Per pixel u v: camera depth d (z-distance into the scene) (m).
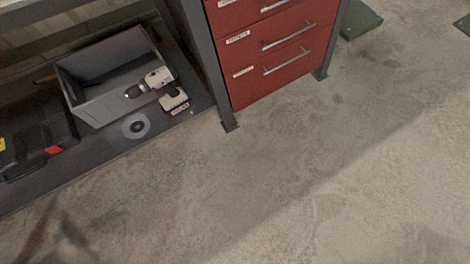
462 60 1.500
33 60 1.227
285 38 0.904
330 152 1.241
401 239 1.061
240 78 1.011
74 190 1.167
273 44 0.892
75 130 1.072
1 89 1.199
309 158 1.228
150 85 0.920
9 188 0.983
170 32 1.442
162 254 1.043
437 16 1.672
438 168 1.200
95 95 1.165
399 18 1.666
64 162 1.030
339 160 1.222
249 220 1.101
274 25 0.880
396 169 1.199
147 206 1.131
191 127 1.311
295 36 0.999
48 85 1.208
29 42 1.258
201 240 1.066
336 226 1.087
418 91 1.401
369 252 1.040
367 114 1.337
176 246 1.056
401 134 1.282
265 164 1.216
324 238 1.066
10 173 0.981
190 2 0.639
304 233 1.075
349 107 1.358
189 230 1.084
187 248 1.053
